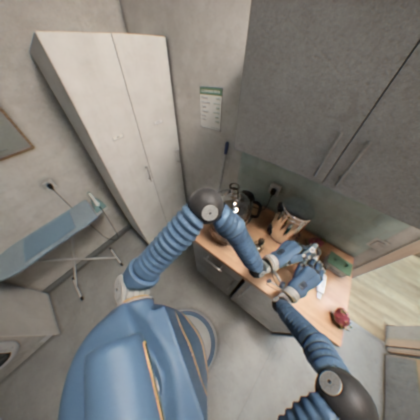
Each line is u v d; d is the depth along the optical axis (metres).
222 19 0.600
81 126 0.828
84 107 0.718
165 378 0.317
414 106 0.266
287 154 0.559
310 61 0.343
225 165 1.242
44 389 0.994
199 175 1.571
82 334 1.286
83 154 1.234
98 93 0.733
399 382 0.881
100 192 1.558
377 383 0.967
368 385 0.966
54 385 1.016
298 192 0.919
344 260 0.796
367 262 0.825
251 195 0.973
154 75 0.907
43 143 0.966
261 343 1.243
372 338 1.173
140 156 1.186
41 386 1.005
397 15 0.215
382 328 1.216
